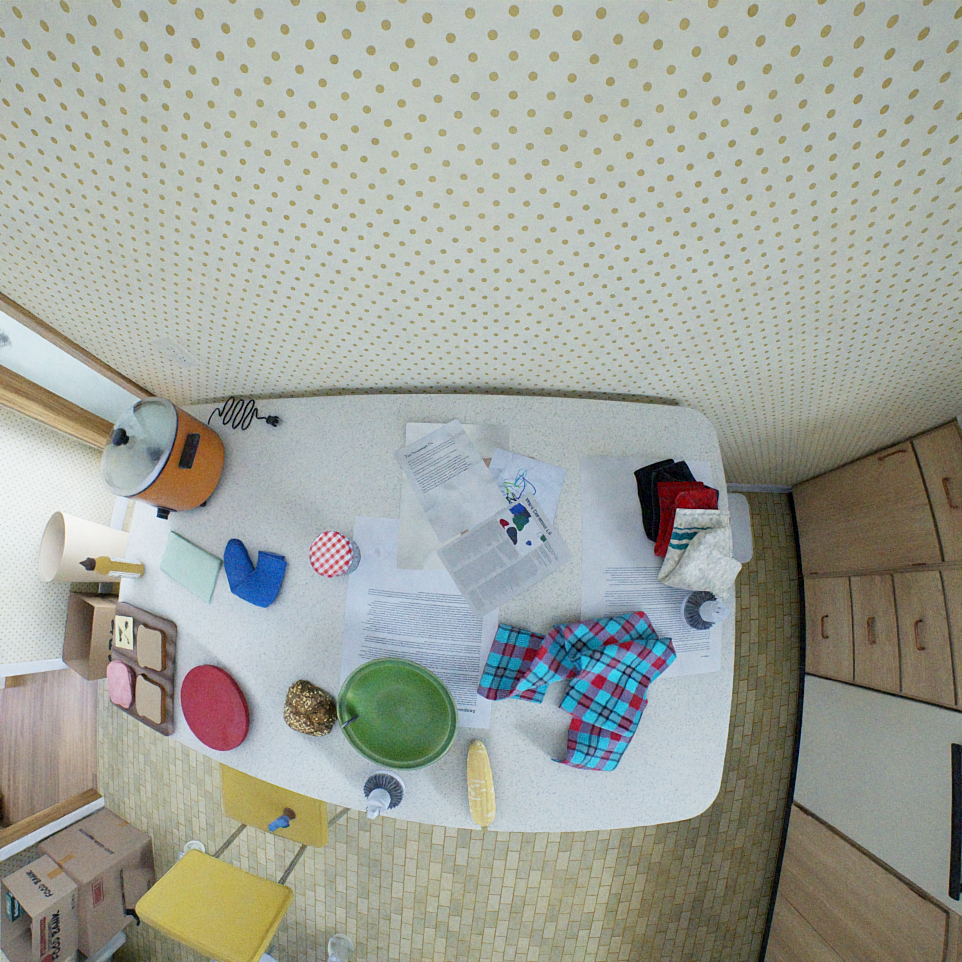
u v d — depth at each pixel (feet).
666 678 1.616
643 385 2.129
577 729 1.585
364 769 1.627
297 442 2.361
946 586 1.404
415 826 3.241
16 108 0.396
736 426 2.449
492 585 1.922
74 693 4.116
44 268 1.034
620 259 1.215
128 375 2.249
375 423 2.333
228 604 2.038
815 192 0.638
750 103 0.489
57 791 3.372
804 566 3.314
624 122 0.670
